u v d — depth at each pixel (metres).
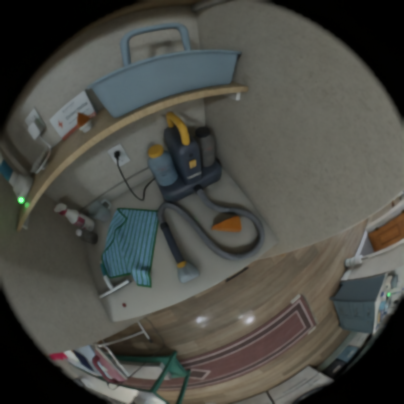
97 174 0.509
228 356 0.828
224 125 0.483
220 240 0.551
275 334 0.896
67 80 0.112
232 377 0.633
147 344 0.912
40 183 0.169
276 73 0.165
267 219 0.554
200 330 1.020
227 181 0.673
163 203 0.608
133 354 0.805
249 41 0.128
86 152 0.392
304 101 0.164
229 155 0.585
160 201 0.646
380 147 0.058
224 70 0.210
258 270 1.267
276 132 0.290
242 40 0.136
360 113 0.066
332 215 0.235
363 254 1.057
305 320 0.898
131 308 0.431
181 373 0.627
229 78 0.239
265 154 0.378
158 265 0.518
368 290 0.397
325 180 0.223
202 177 0.592
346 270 1.045
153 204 0.642
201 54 0.152
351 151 0.129
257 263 1.300
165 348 0.901
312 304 0.981
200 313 1.111
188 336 0.987
